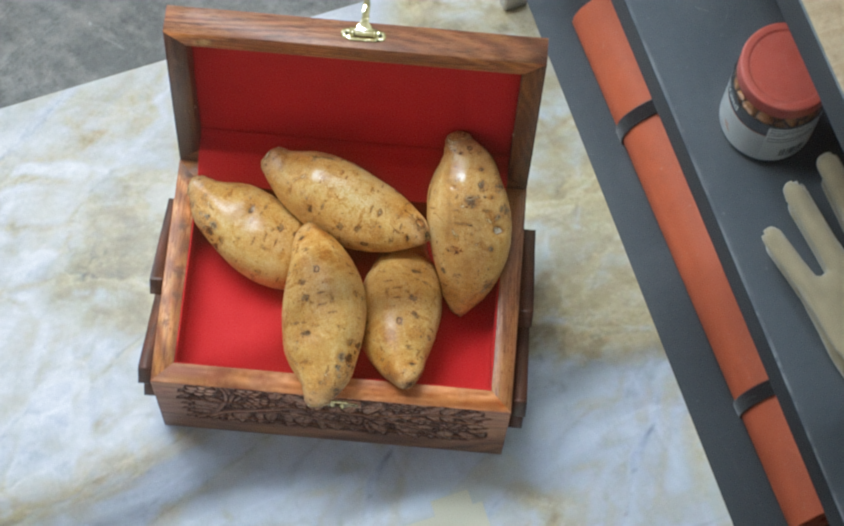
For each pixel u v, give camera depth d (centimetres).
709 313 203.1
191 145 137.2
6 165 149.6
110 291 146.5
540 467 142.9
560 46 219.3
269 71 130.9
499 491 142.2
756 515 202.6
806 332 169.0
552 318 146.6
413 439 141.4
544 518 141.7
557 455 143.2
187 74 129.5
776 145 170.2
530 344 145.9
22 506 141.1
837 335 163.8
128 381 144.3
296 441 143.1
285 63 130.0
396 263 135.4
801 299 168.3
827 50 136.6
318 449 142.9
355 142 137.6
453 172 133.7
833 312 164.2
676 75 176.6
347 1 237.3
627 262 148.1
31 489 141.5
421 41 125.7
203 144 137.8
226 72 131.5
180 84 130.6
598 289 147.4
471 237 133.4
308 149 137.9
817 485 167.5
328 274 131.5
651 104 208.0
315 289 131.2
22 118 150.8
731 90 168.7
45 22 235.5
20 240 147.6
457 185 133.4
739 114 168.7
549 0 221.1
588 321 146.5
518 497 142.1
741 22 178.4
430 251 139.9
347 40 125.6
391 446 143.1
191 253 137.8
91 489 141.6
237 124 137.0
